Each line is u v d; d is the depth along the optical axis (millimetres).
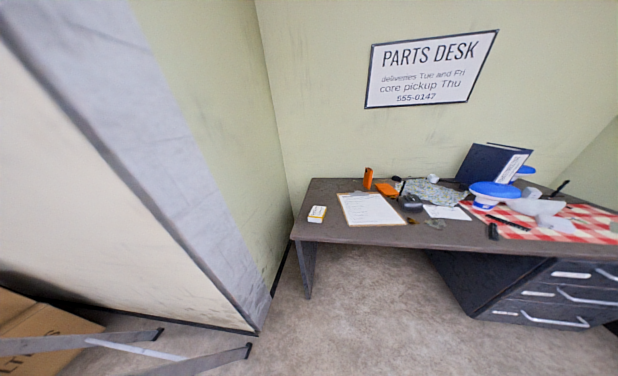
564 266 514
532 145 904
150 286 601
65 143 250
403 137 972
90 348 830
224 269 557
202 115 451
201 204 454
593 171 848
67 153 261
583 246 507
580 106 781
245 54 658
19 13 188
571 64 704
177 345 822
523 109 817
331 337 820
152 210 360
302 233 632
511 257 636
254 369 729
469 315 829
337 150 1075
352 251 1325
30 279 788
